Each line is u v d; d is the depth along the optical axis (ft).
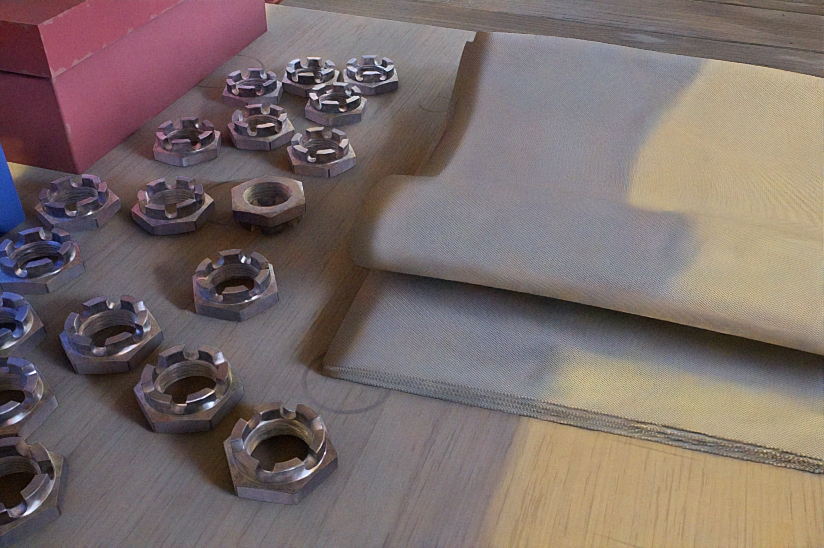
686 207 1.599
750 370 1.296
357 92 2.093
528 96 1.948
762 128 1.836
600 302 1.258
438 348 1.335
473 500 1.134
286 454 1.197
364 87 2.204
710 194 1.671
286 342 1.397
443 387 1.275
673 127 1.864
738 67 1.915
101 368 1.319
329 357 1.327
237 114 1.980
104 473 1.165
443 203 1.337
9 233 1.657
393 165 1.903
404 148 1.972
